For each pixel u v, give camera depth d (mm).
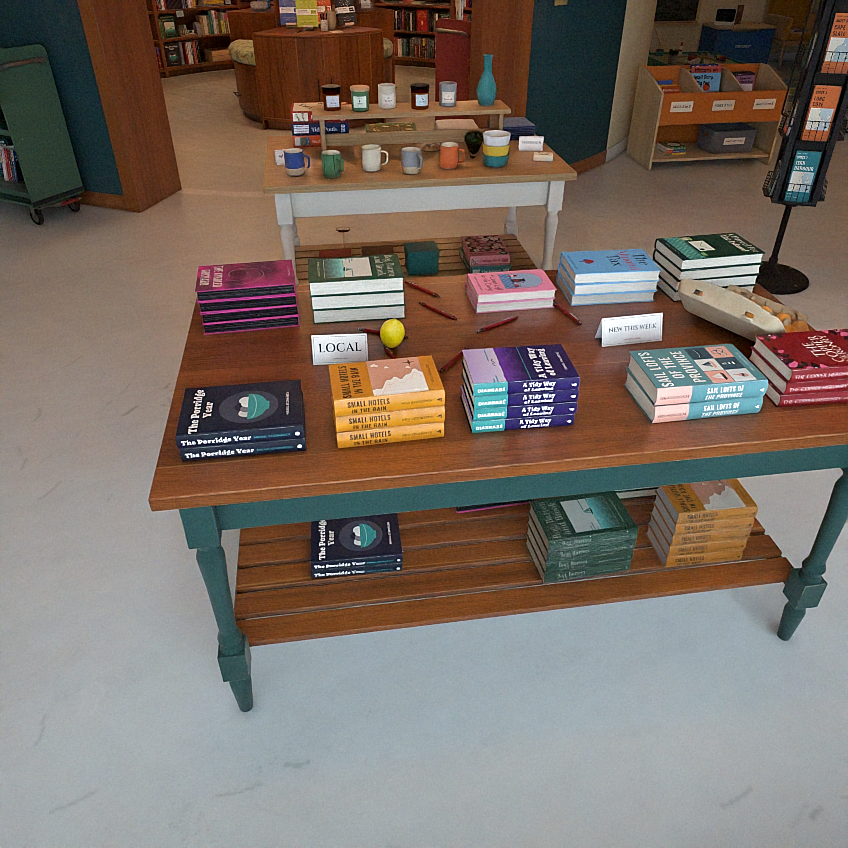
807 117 3401
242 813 1624
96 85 4419
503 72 4779
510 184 3110
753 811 1628
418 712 1828
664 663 1947
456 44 5252
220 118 6983
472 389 1472
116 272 4033
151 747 1751
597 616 2076
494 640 2008
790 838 1581
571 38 4834
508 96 4811
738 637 2017
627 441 1484
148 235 4488
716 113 5427
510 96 4794
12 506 2456
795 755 1736
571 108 5137
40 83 4316
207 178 5435
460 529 2079
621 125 5824
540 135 5056
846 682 1900
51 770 1705
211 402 1489
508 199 3147
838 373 1545
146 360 3249
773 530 2364
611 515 1897
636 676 1914
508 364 1500
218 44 9169
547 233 3251
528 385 1452
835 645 1995
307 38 6131
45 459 2665
